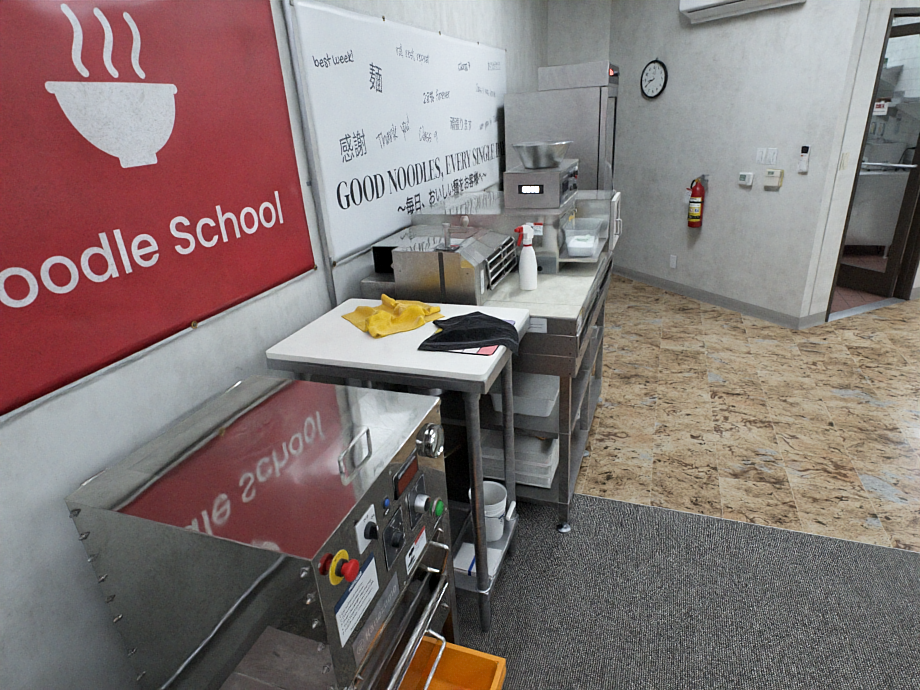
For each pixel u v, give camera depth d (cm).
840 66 357.2
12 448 115.6
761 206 425.9
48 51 115.0
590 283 234.7
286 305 195.6
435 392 248.8
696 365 378.1
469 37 342.7
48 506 123.4
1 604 116.1
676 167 487.6
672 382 357.8
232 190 165.5
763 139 412.6
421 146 286.8
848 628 189.2
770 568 214.5
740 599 202.3
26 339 115.1
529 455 237.7
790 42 380.6
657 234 524.5
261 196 177.5
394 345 169.5
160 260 143.9
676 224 501.9
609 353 404.6
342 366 163.1
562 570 219.6
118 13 128.5
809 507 244.2
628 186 543.3
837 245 408.2
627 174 540.8
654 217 522.9
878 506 242.4
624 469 276.9
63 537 127.2
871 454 276.4
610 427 313.1
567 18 527.4
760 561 218.0
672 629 192.6
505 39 412.3
